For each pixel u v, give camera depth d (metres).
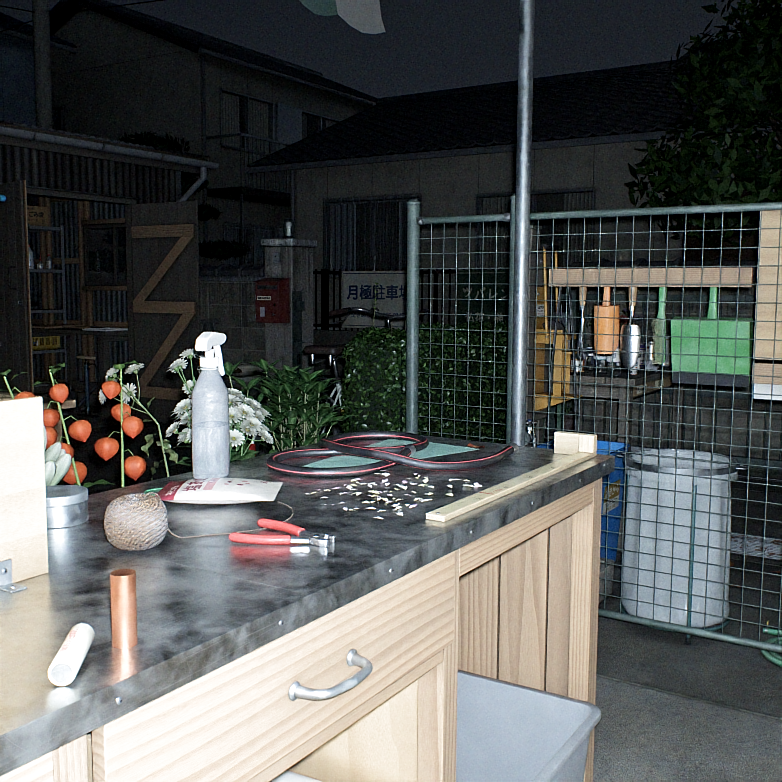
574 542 1.872
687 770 2.263
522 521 1.547
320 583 1.052
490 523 1.393
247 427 1.848
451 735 1.374
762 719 2.535
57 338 9.200
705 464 6.012
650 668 2.872
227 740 0.917
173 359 7.764
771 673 2.839
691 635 3.148
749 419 5.837
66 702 0.748
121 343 8.952
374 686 1.146
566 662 1.955
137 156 7.445
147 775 0.827
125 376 8.947
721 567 3.922
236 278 8.077
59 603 0.981
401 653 1.197
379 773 1.441
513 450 1.856
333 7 2.951
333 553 1.172
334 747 1.487
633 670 2.856
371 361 3.676
